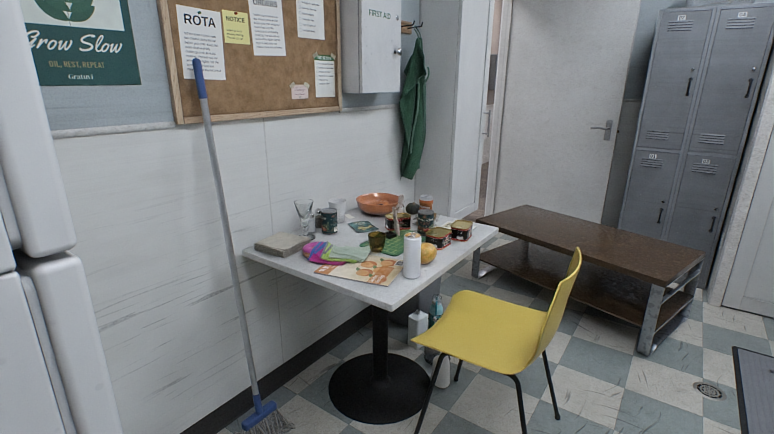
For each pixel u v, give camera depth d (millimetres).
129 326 1354
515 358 1474
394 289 1338
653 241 2595
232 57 1455
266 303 1819
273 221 1764
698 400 1933
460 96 2371
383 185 2373
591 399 1929
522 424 1434
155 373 1459
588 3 3124
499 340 1589
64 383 556
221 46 1414
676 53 2703
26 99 464
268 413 1673
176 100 1318
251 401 1851
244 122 1559
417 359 2182
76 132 1131
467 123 2530
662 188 2935
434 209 2611
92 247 1223
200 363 1601
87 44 1119
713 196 2784
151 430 1487
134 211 1300
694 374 2103
